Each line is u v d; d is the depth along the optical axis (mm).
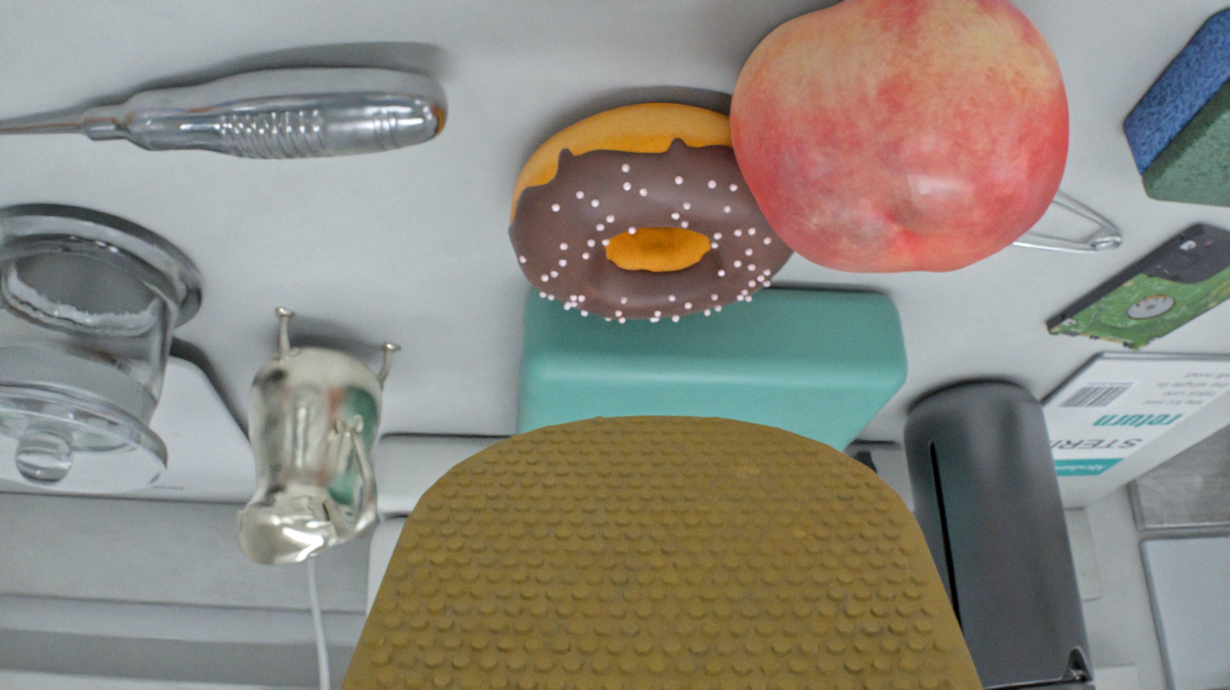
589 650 141
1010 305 444
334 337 459
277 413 416
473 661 140
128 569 671
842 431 450
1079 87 303
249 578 680
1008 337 476
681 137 292
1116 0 266
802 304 412
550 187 303
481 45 285
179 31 272
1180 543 782
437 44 284
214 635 677
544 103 311
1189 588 764
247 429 568
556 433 203
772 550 163
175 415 499
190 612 682
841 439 460
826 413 428
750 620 147
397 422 561
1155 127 298
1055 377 524
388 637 145
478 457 195
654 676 137
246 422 557
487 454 196
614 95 308
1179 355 497
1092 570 754
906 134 225
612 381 394
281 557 450
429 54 288
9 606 664
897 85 225
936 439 512
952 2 229
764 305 410
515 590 156
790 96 241
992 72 222
